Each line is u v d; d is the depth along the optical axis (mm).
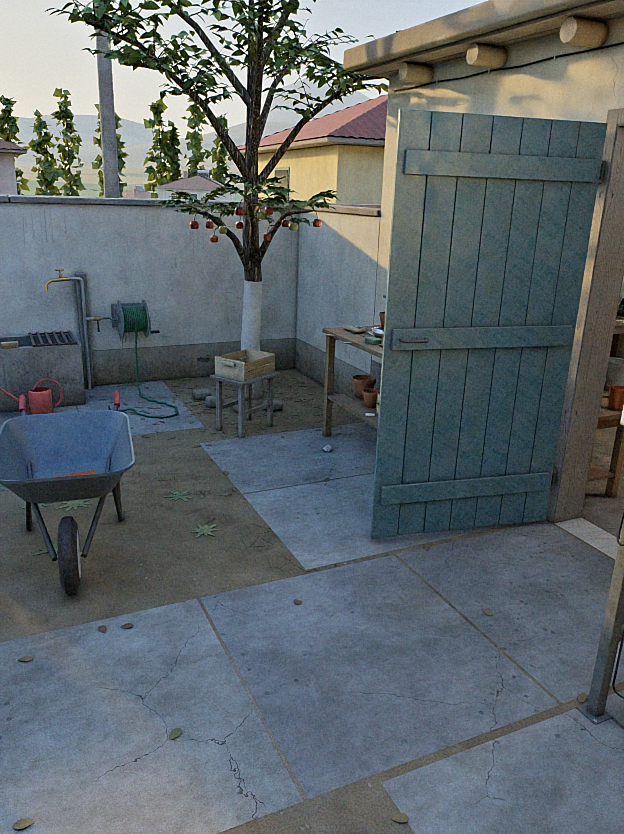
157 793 2017
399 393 3275
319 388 6207
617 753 2221
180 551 3357
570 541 3589
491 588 3133
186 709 2345
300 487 4125
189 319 6239
